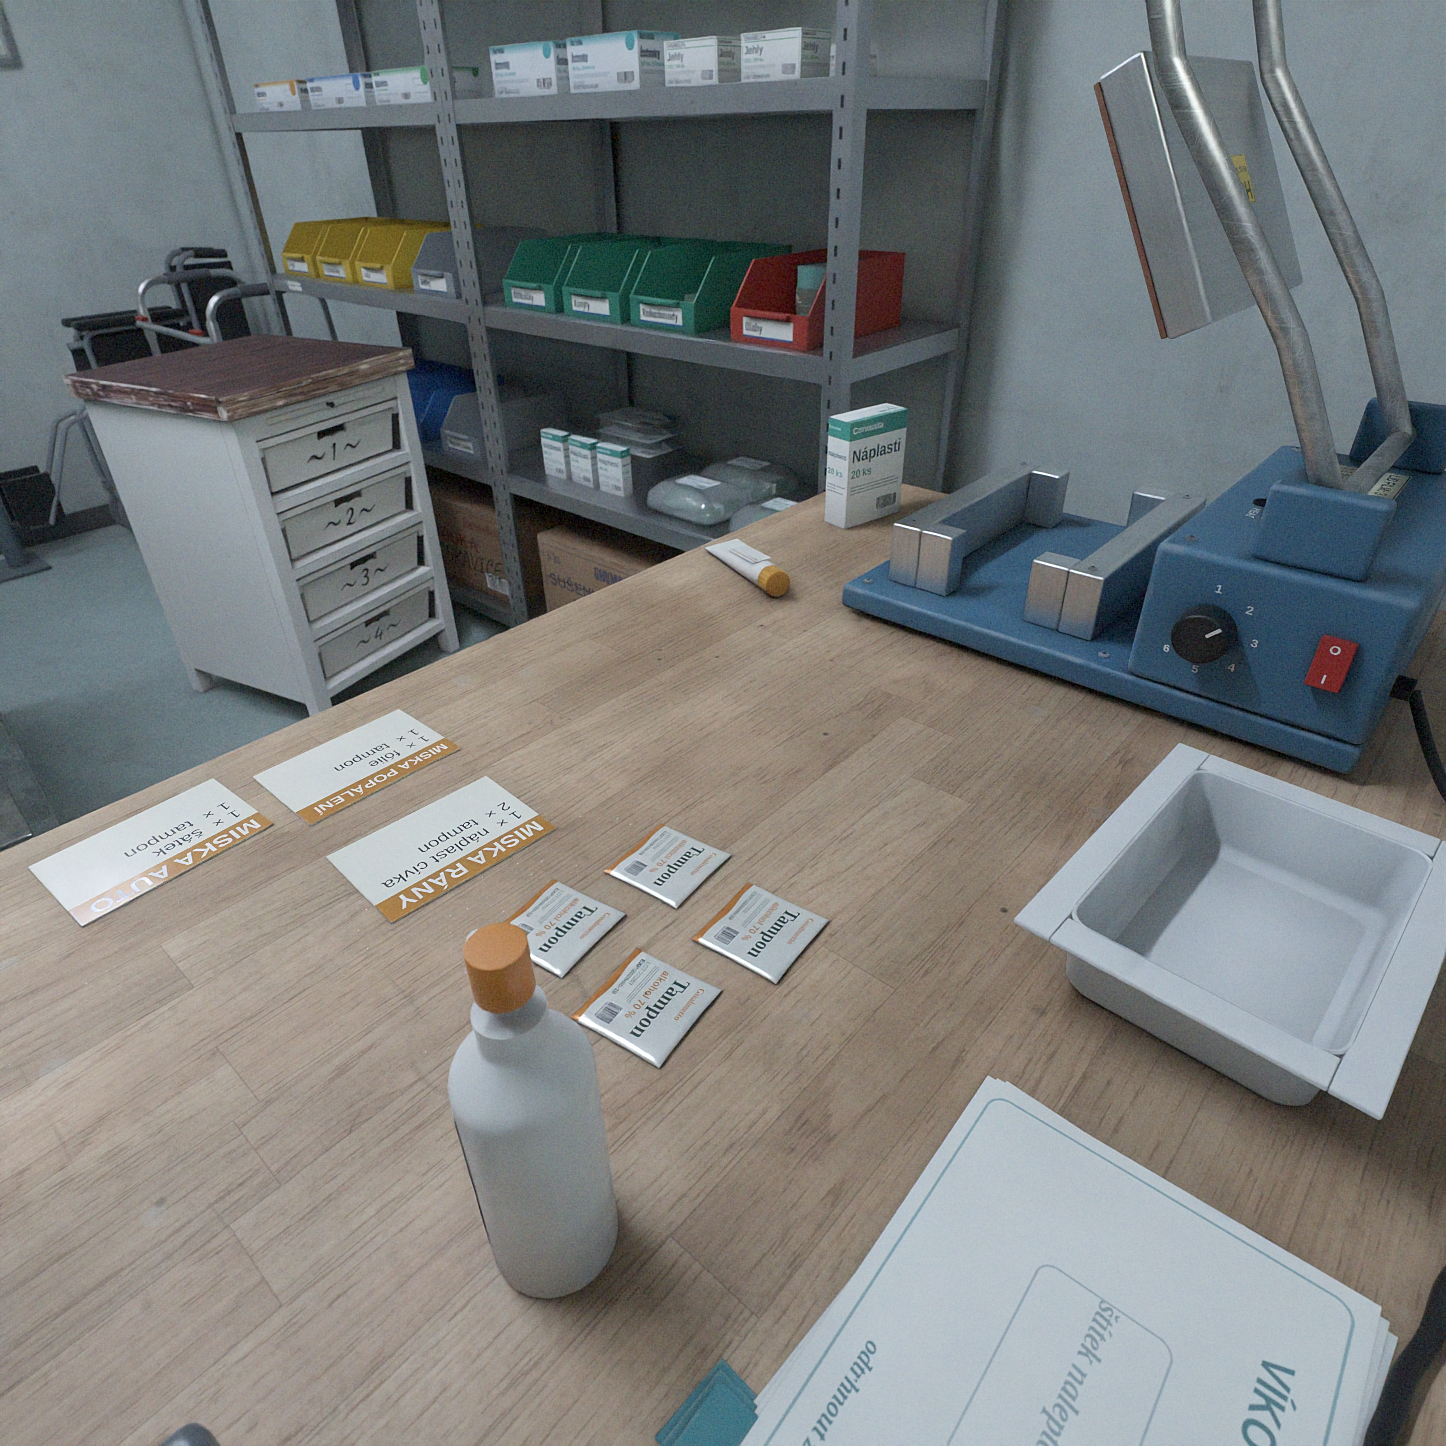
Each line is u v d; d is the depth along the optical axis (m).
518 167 2.377
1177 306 0.537
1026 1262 0.319
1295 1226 0.332
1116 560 0.653
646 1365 0.299
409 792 0.563
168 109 3.181
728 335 1.690
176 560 2.165
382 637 2.357
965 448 1.865
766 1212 0.341
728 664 0.690
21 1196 0.352
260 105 2.404
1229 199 0.496
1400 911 0.431
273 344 2.242
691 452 2.386
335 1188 0.352
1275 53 0.602
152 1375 0.300
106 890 0.493
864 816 0.535
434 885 0.491
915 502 0.979
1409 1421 0.282
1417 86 1.216
